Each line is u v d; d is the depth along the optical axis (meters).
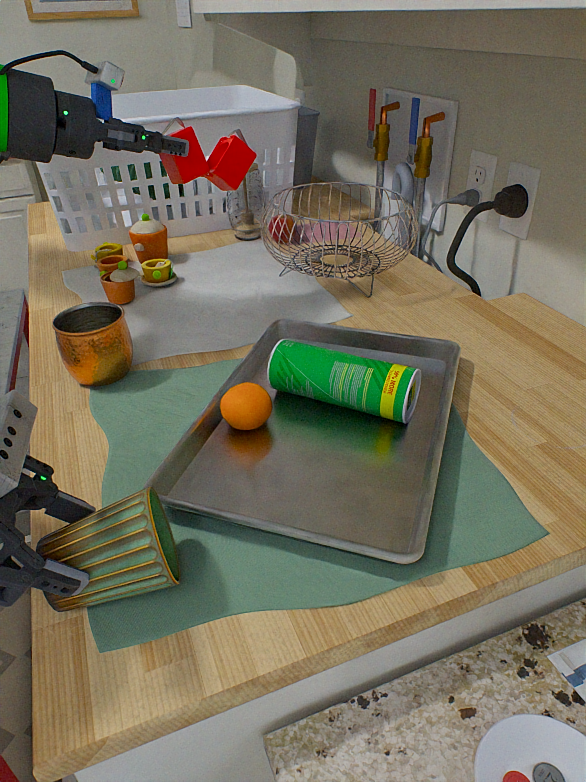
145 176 1.166
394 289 1.001
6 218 2.659
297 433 0.664
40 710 0.413
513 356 0.802
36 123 0.664
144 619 0.471
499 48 0.880
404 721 0.473
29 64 2.871
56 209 1.148
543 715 0.451
